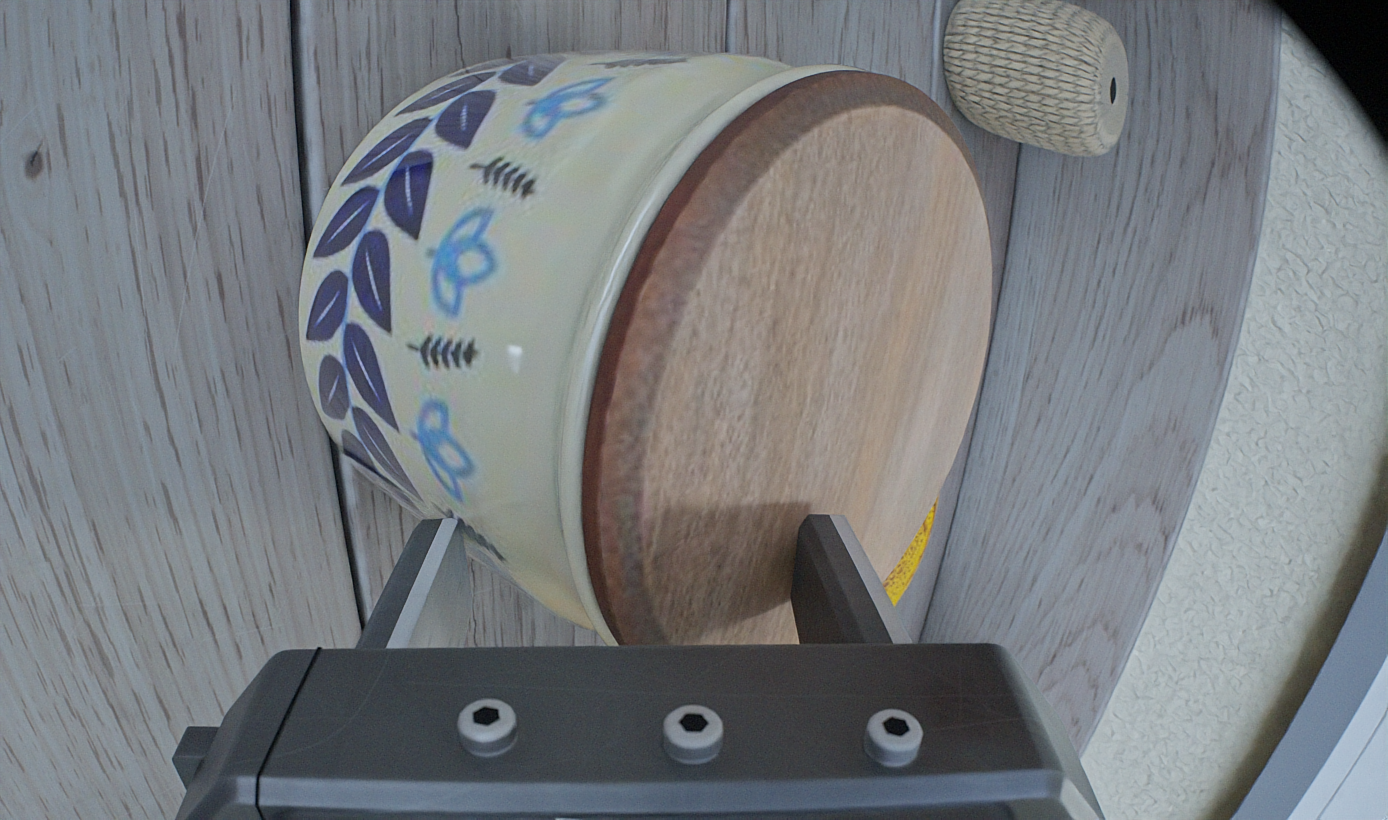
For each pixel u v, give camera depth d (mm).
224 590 196
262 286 164
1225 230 282
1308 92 217
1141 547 402
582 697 95
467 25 157
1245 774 417
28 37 97
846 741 87
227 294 159
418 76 158
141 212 136
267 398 179
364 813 86
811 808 83
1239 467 358
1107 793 514
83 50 107
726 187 103
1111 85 241
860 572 137
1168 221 305
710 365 117
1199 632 417
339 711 94
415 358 141
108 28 107
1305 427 313
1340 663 316
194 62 124
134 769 200
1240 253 281
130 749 197
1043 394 413
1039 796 82
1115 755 499
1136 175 305
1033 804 83
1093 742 510
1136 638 431
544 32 170
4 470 143
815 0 215
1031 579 471
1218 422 358
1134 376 363
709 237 105
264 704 96
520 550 150
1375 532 297
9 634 159
